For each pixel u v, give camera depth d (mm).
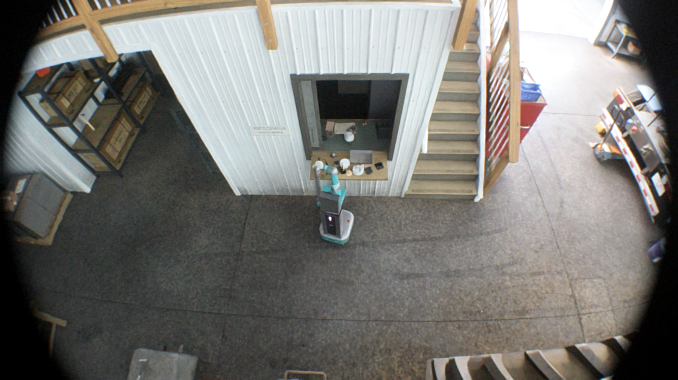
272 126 3399
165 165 5195
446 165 4488
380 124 4028
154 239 4386
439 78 2758
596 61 6646
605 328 3366
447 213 4457
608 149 4789
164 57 2655
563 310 3569
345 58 2636
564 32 7397
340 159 3909
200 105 3182
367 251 4173
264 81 2895
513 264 3968
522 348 3364
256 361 3437
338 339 3556
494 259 4025
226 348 3524
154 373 2665
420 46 2502
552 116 5543
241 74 2829
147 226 4515
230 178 4375
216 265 4135
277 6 2252
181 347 3026
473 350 3402
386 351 3457
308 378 3322
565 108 5668
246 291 3920
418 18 2301
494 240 4181
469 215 4422
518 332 3473
